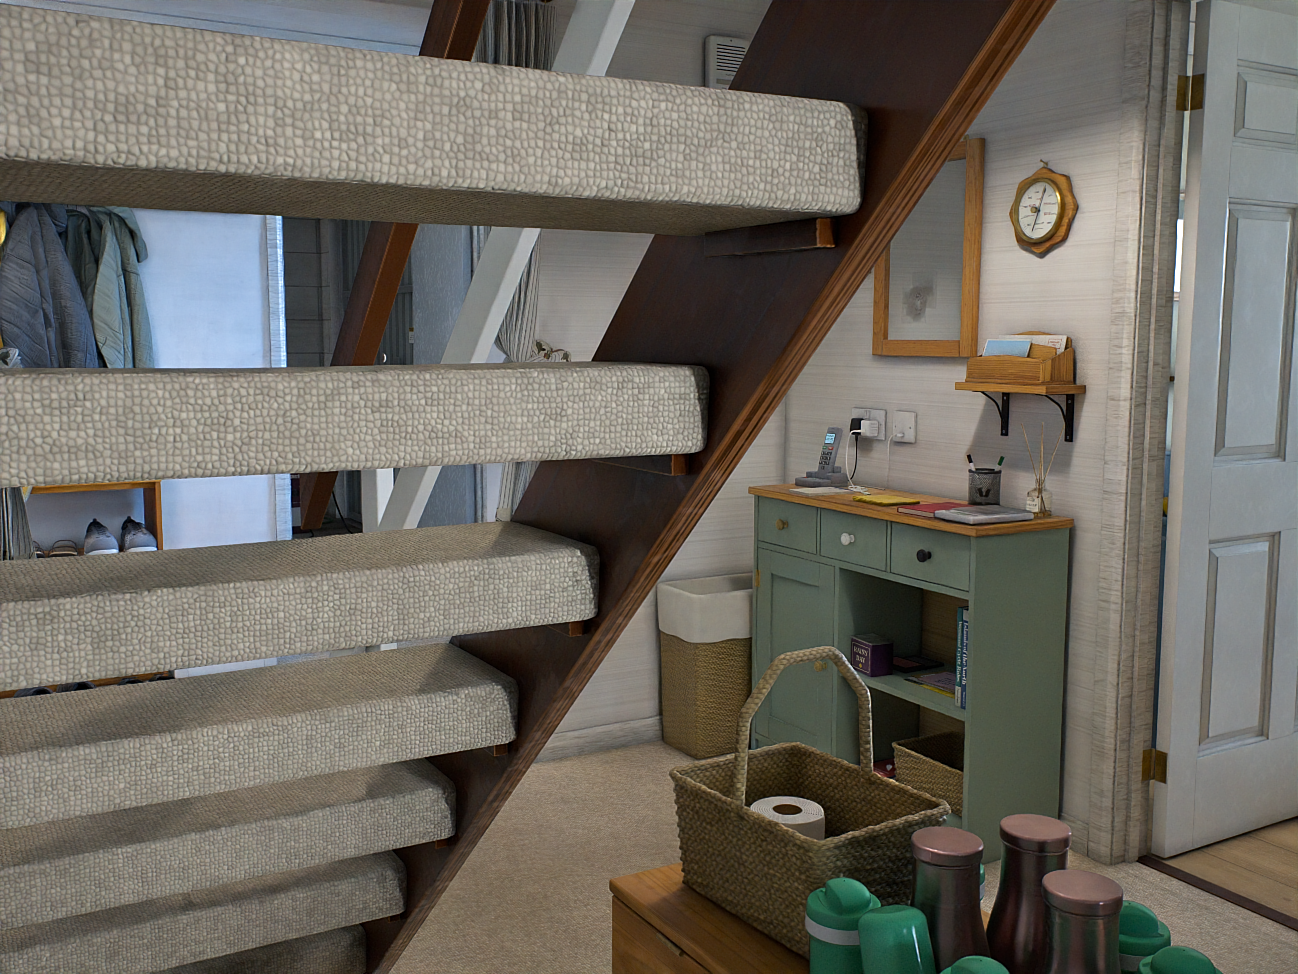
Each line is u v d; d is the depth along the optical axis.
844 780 1.837
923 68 0.931
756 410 1.161
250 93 0.755
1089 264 3.031
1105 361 3.006
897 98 0.956
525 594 1.373
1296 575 3.264
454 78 0.814
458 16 1.670
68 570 1.283
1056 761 3.161
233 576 1.249
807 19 1.044
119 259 4.642
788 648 3.632
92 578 1.239
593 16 1.380
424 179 0.819
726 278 1.168
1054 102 3.097
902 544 3.174
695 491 1.245
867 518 3.285
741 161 0.930
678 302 1.242
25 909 1.575
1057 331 3.126
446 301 5.837
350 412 1.030
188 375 0.971
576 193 0.876
